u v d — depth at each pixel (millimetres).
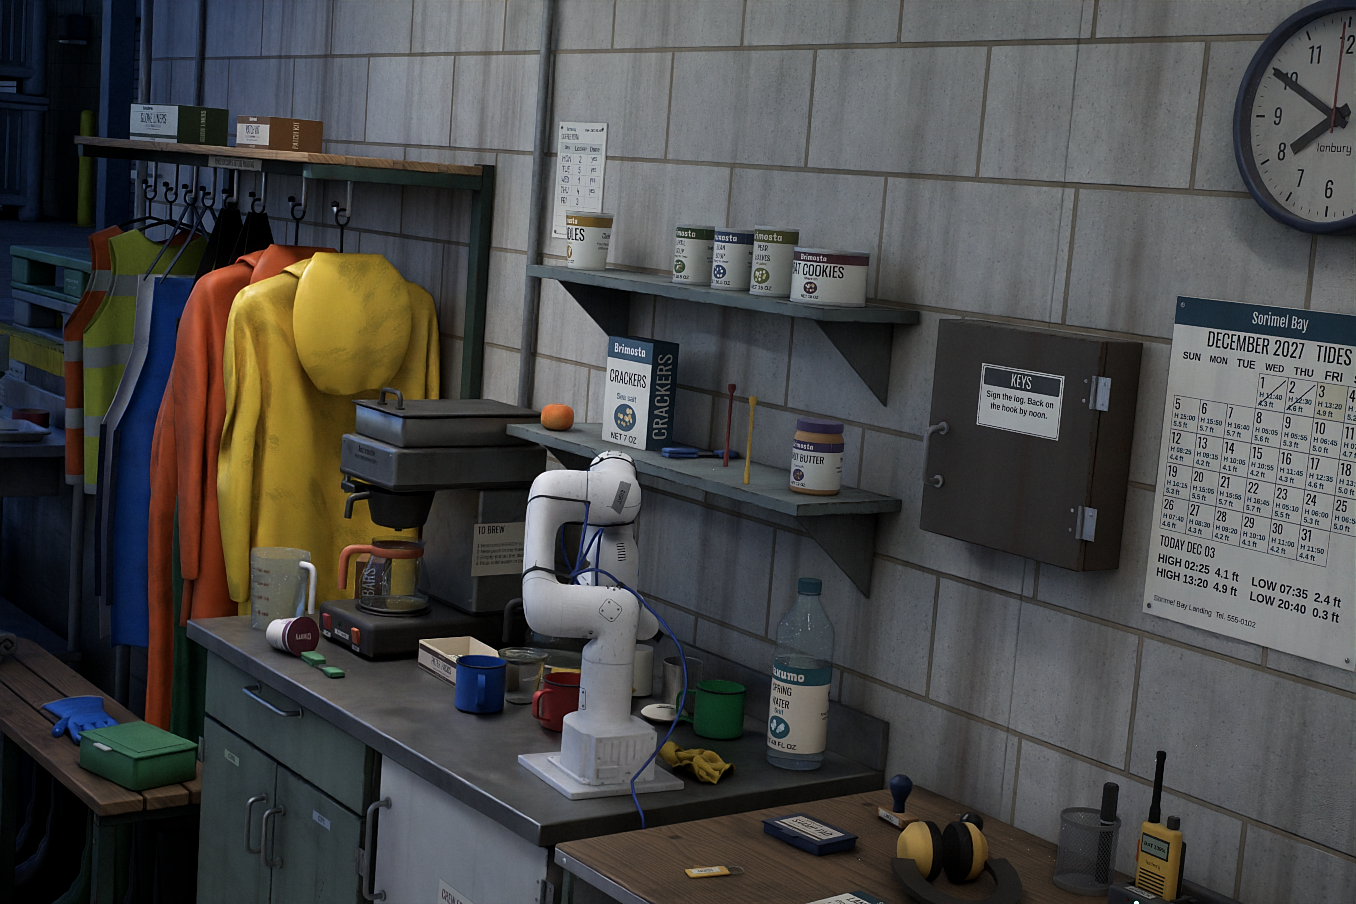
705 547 3491
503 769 2959
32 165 15658
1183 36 2604
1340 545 2418
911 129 3035
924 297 3019
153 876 4119
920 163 3020
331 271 3963
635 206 3649
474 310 4083
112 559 4568
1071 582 2784
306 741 3425
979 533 2810
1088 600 2759
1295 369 2466
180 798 3881
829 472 3032
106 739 3944
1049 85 2800
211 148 4186
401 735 3095
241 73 5095
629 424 3435
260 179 5013
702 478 3129
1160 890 2479
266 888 3574
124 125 10686
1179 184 2614
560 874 2817
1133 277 2681
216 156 4514
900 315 3001
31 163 15652
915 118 3028
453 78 4194
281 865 3515
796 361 3274
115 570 4619
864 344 3042
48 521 6420
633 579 3119
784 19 3282
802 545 3270
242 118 4209
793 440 3061
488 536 3637
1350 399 2402
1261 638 2516
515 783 2896
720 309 3442
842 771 3084
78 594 5907
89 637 6122
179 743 3948
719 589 3460
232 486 3944
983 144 2909
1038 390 2711
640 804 2843
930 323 3009
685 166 3518
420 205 4325
